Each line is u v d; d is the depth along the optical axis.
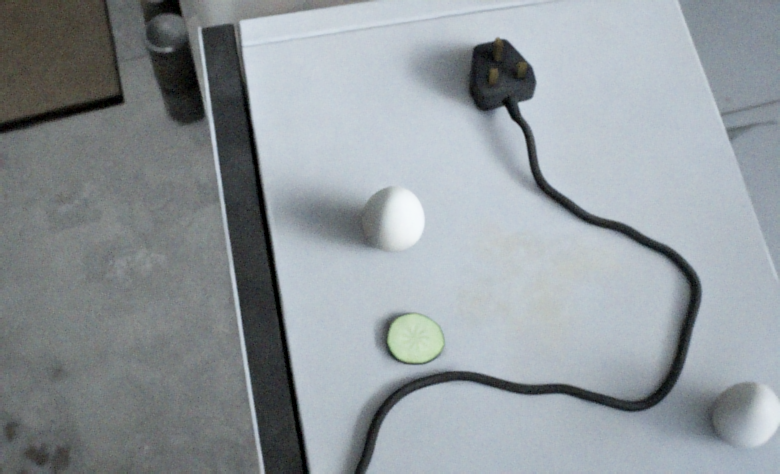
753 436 0.688
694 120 0.830
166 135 1.552
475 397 0.739
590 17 0.868
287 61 0.849
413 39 0.858
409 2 0.873
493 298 0.769
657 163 0.814
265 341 0.757
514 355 0.752
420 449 0.724
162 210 1.503
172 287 1.457
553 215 0.796
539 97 0.837
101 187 1.517
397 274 0.776
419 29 0.862
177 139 1.549
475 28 0.863
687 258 0.783
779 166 2.491
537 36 0.860
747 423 0.683
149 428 1.377
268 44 0.855
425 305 0.767
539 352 0.753
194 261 1.472
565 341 0.756
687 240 0.788
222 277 1.463
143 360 1.414
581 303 0.768
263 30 0.860
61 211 1.502
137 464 1.358
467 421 0.733
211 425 1.380
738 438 0.694
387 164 0.812
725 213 0.798
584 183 0.807
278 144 0.818
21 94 1.561
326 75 0.843
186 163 1.533
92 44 1.597
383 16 0.867
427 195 0.802
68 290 1.453
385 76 0.843
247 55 0.851
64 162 1.533
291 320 0.761
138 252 1.477
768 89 2.578
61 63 1.583
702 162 0.815
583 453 0.724
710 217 0.796
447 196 0.801
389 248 0.757
